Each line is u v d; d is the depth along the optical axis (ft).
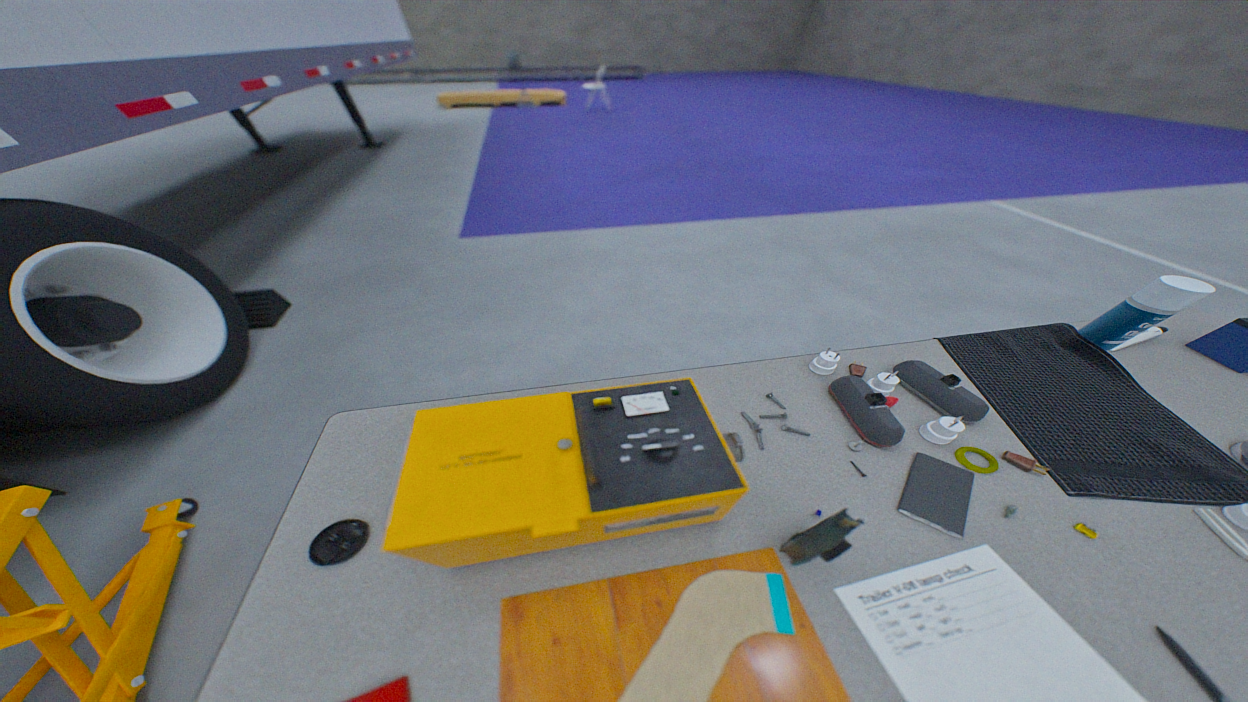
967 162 14.140
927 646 1.309
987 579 1.468
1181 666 1.267
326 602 1.416
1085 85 23.342
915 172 13.161
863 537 1.593
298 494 1.748
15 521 2.504
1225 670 1.259
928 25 31.408
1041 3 24.530
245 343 5.504
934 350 2.522
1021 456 1.856
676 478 1.283
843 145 16.295
